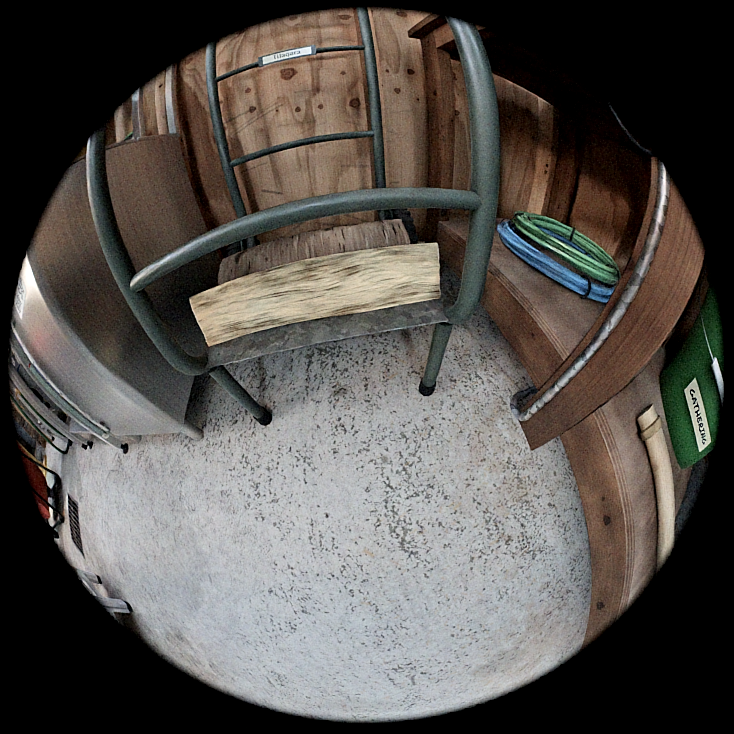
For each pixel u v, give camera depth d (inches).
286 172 19.51
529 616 4.81
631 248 11.04
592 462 7.14
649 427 4.24
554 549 8.08
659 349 8.01
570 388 9.29
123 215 5.92
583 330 10.03
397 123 15.85
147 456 14.33
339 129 16.01
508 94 8.42
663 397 5.30
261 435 16.04
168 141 6.54
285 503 12.87
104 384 6.79
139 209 7.36
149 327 5.92
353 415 16.70
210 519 11.61
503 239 16.56
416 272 10.05
